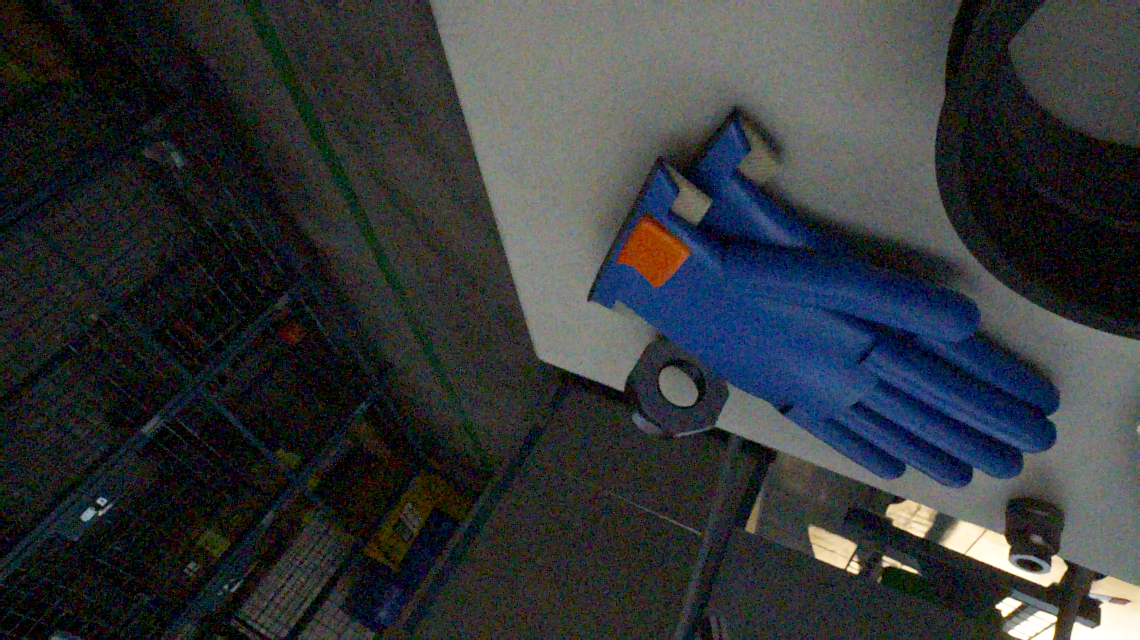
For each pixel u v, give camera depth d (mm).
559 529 1525
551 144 352
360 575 4225
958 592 1472
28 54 1567
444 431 3322
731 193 293
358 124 1713
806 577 894
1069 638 725
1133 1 191
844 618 856
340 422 2776
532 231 418
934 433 315
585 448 1657
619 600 1407
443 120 1537
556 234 408
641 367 404
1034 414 293
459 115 1497
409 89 1514
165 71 1729
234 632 2970
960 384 293
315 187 2079
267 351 3018
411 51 1419
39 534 1798
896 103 246
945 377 293
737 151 277
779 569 909
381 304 2514
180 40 1828
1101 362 287
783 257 288
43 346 2183
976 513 412
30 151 1978
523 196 396
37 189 1560
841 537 2110
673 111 298
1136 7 192
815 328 299
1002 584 1470
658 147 318
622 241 324
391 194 1890
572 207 382
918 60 232
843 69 247
